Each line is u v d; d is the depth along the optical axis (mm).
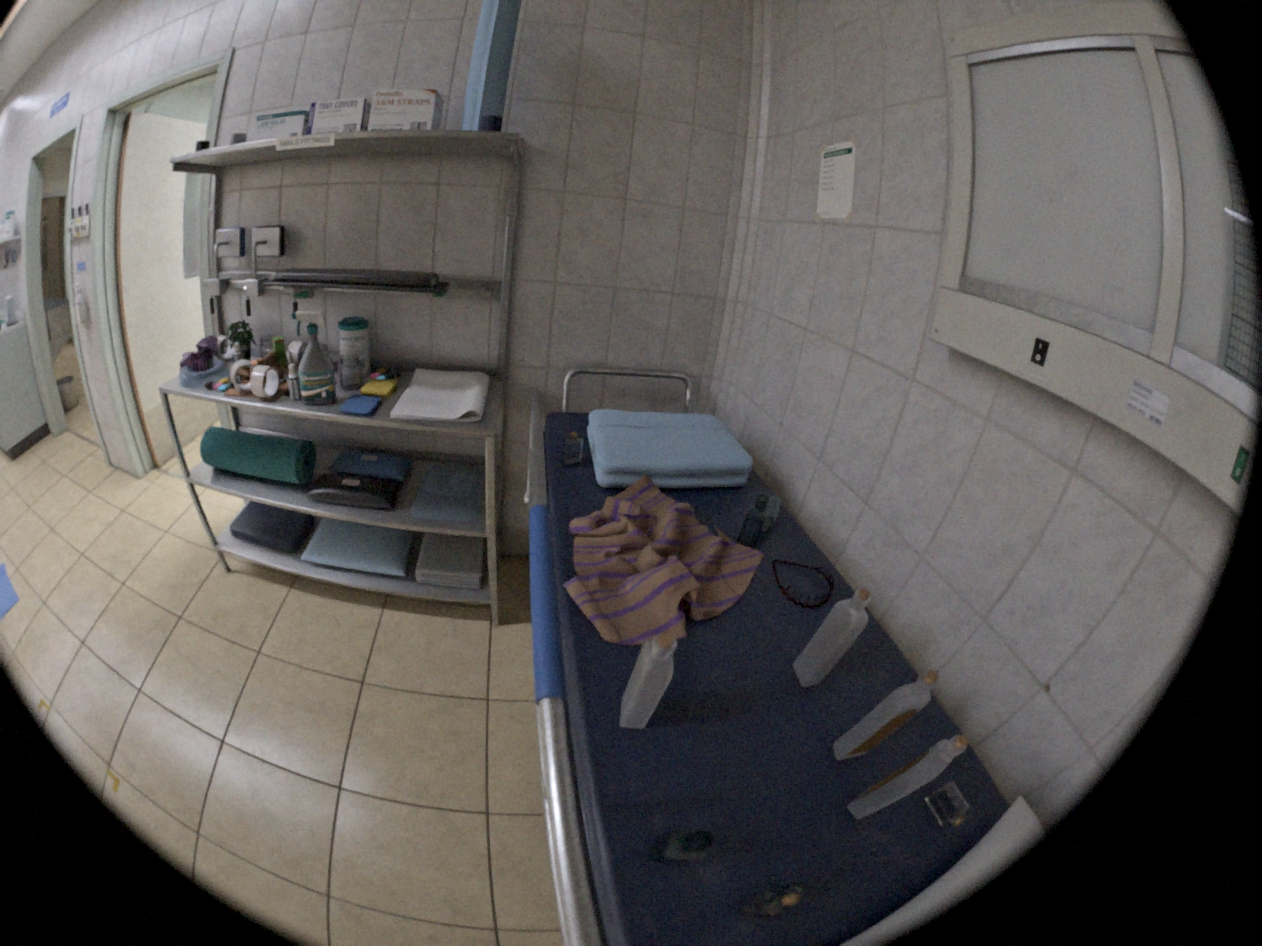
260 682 729
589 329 1417
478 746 788
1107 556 176
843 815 190
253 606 1010
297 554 1196
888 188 732
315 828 327
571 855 118
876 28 653
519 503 1585
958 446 536
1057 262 307
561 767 194
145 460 1371
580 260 1345
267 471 1066
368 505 1124
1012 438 421
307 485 1156
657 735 368
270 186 1111
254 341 1180
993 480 444
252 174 1082
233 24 855
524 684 1047
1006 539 385
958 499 512
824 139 946
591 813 255
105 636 435
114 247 1096
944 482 554
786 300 1161
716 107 1244
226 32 859
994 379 474
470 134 937
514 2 915
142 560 886
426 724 822
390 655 1043
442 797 586
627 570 662
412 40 1048
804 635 526
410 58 1068
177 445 928
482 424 1066
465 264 1300
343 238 1213
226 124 996
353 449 1416
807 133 1020
